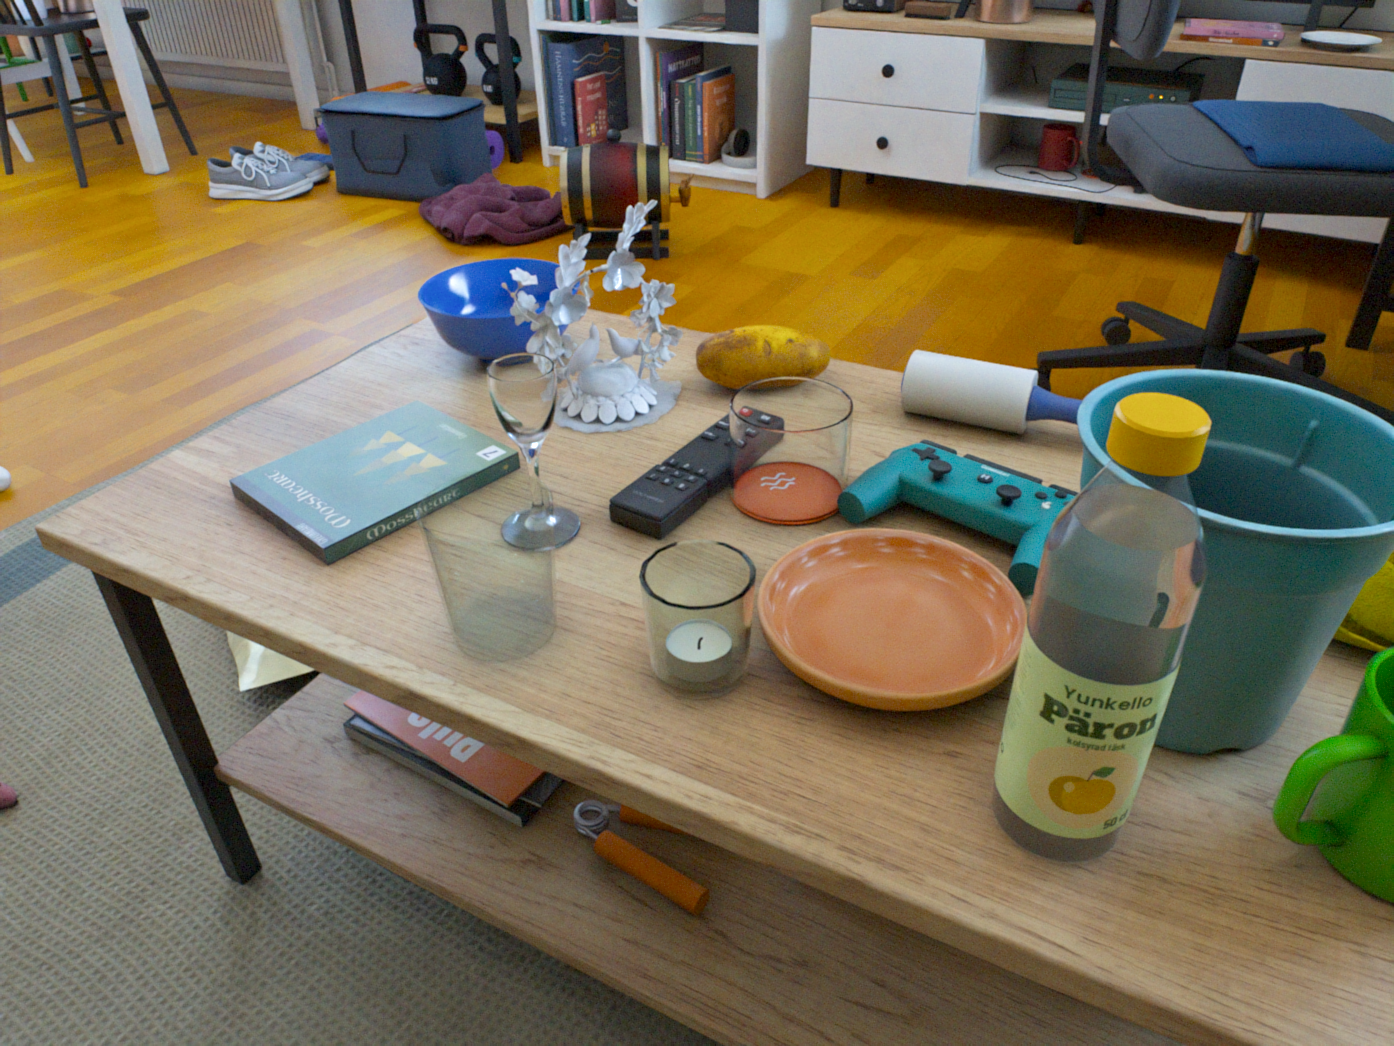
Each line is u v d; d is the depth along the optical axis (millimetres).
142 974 888
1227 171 1342
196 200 2905
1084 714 422
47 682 1207
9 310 2224
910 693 536
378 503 724
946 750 540
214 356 1995
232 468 798
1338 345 1959
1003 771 478
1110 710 417
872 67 2439
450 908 942
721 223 2635
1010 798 476
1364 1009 415
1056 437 819
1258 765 527
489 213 2506
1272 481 561
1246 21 2135
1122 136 1572
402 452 785
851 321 2085
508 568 682
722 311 2140
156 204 2881
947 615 620
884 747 542
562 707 572
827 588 646
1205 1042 418
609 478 777
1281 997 420
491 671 597
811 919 759
